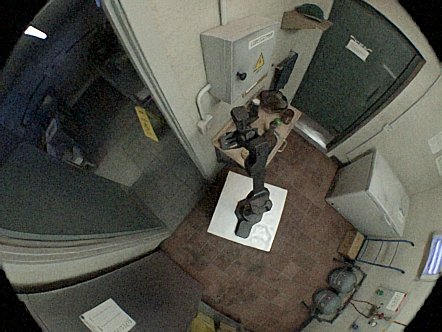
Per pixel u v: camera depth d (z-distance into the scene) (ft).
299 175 6.140
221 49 1.182
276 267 5.057
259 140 1.342
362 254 3.816
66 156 4.643
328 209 5.606
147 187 6.257
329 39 2.579
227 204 3.439
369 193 3.091
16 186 0.617
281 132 3.391
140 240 3.488
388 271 2.091
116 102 8.084
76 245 1.478
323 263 4.880
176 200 6.050
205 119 2.345
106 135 7.294
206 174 4.584
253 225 3.269
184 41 1.084
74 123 7.350
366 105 3.294
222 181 6.218
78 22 3.326
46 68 3.612
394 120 2.322
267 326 4.077
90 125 7.722
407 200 2.690
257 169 1.497
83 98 8.949
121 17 0.480
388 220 2.839
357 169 4.246
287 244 5.319
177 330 1.841
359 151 4.500
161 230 5.213
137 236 3.540
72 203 2.020
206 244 5.492
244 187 3.539
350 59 2.587
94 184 3.527
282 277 4.890
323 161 6.276
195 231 5.657
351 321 1.861
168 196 6.111
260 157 1.399
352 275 3.371
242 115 1.449
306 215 5.621
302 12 1.605
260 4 1.227
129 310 1.613
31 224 0.692
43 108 4.425
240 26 1.152
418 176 2.094
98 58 5.987
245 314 4.411
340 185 4.964
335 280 3.879
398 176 3.180
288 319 4.105
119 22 0.537
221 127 3.298
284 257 5.165
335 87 3.865
